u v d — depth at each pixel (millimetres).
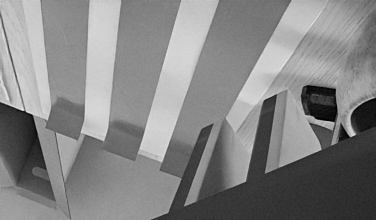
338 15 419
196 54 535
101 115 759
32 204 2211
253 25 461
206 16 473
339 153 88
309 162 90
